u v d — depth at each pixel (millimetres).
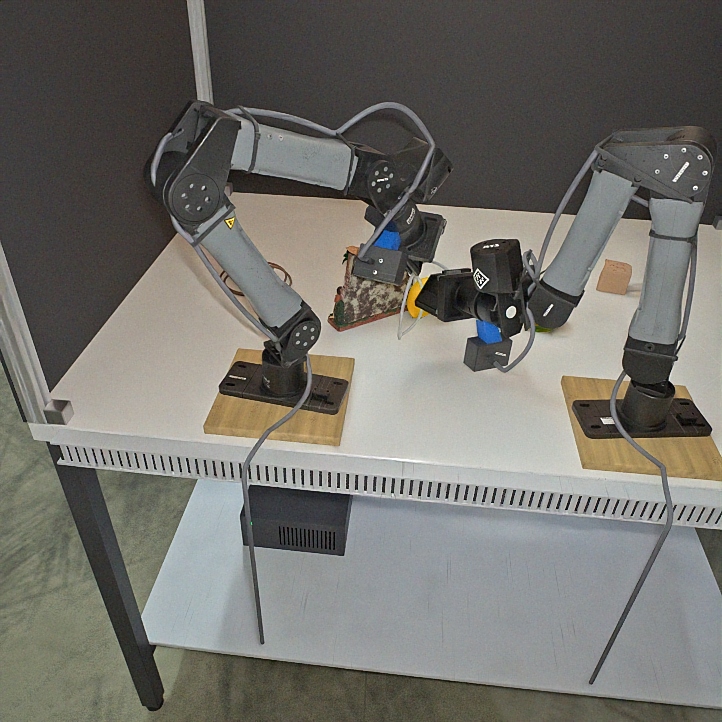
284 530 1489
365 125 1515
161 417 927
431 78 1438
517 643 1352
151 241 1299
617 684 1283
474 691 1495
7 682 1478
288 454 877
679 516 841
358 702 1468
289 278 1267
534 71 1406
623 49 1360
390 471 855
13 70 809
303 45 1425
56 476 2017
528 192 1567
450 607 1419
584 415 915
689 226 734
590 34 1350
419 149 868
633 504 833
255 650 1324
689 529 1615
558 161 1515
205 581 1457
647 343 831
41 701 1446
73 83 953
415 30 1383
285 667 1532
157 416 929
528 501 850
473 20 1360
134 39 1141
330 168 775
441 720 1439
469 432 919
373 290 1119
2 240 819
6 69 795
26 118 846
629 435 889
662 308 799
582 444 880
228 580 1461
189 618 1380
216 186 688
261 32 1419
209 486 1694
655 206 739
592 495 830
